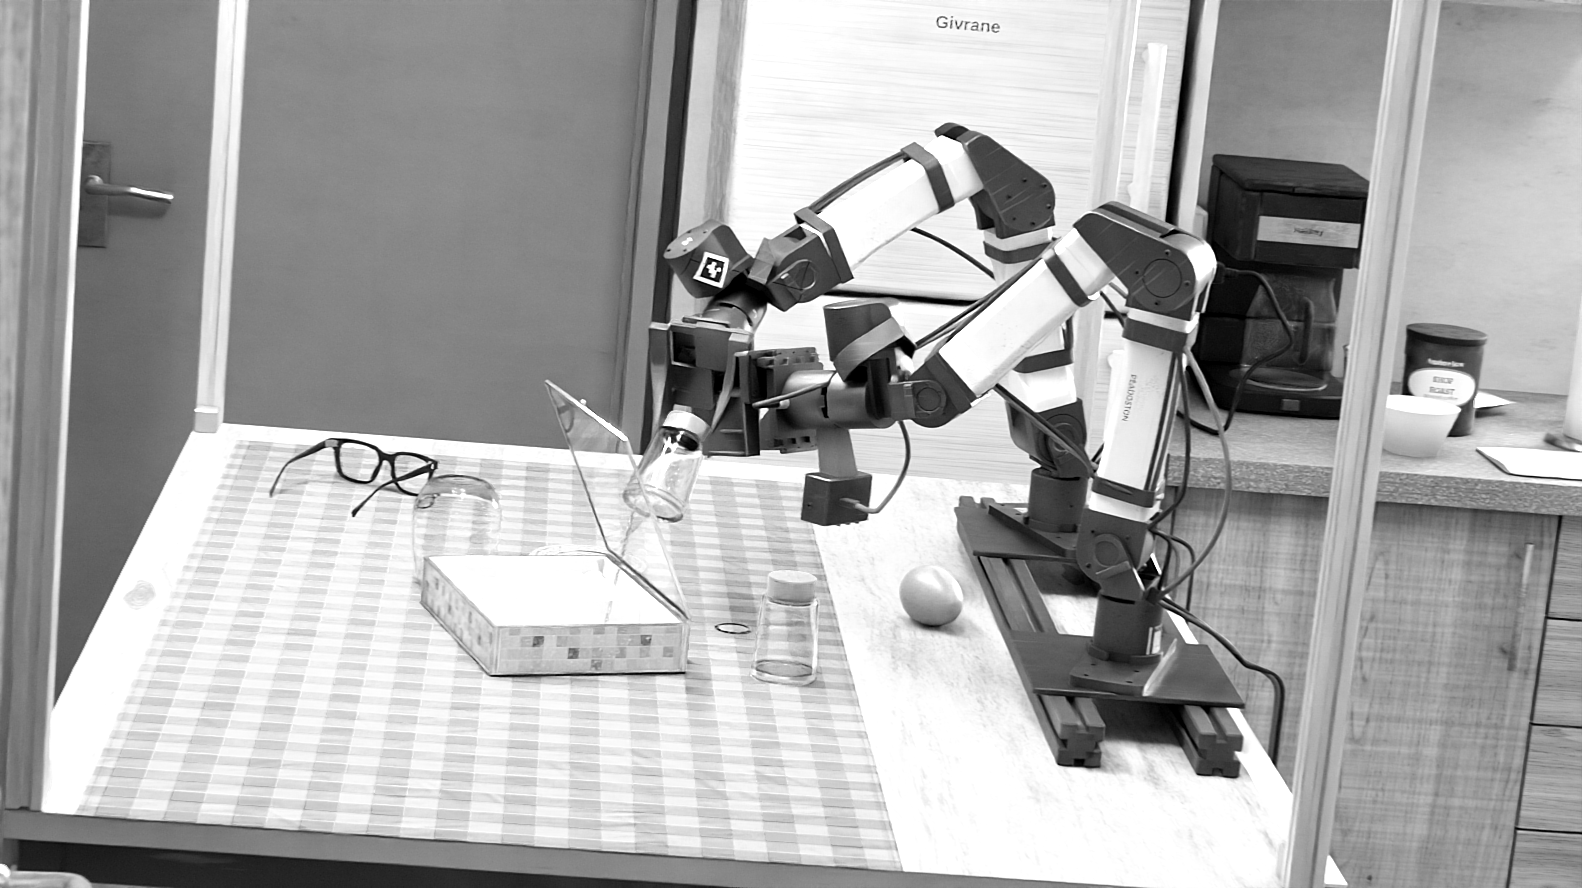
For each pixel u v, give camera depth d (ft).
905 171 11.976
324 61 16.513
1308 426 15.438
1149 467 10.642
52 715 9.165
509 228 16.743
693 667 10.988
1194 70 14.299
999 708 10.870
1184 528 14.796
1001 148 11.950
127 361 16.759
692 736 10.283
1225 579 14.857
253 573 11.588
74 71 8.721
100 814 9.143
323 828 9.197
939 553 12.735
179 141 16.549
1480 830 15.179
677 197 16.683
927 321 14.382
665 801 9.676
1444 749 15.087
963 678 11.161
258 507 12.455
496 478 13.223
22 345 16.233
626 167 16.717
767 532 12.791
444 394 16.896
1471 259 16.605
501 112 16.621
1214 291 16.034
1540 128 16.490
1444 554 14.897
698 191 16.288
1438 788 15.124
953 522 13.226
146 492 16.902
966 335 10.789
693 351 11.689
